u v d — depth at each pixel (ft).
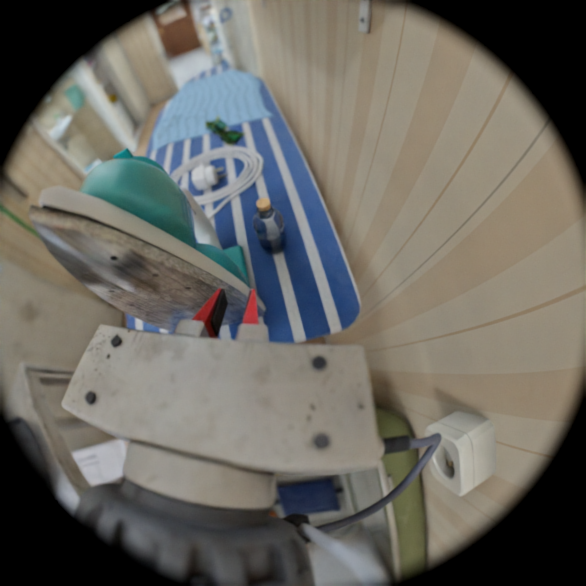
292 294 1.052
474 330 0.472
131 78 5.258
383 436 0.874
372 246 1.055
